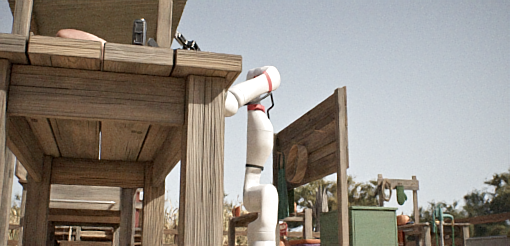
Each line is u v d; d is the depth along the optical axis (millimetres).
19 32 3345
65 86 993
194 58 1009
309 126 4521
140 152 1800
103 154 1827
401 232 6513
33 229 1784
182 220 983
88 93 1001
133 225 5929
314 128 4410
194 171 996
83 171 1891
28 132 1431
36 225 1789
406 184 7382
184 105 1044
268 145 1921
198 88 1033
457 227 6371
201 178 996
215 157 1012
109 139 1600
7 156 3167
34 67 985
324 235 4169
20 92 969
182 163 1030
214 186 999
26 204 1795
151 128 1464
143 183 1936
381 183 7288
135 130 1487
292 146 4559
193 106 1023
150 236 1878
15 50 929
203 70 1018
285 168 5039
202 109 1026
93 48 963
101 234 5322
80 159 1898
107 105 1005
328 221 4116
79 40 960
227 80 1074
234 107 1717
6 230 3090
